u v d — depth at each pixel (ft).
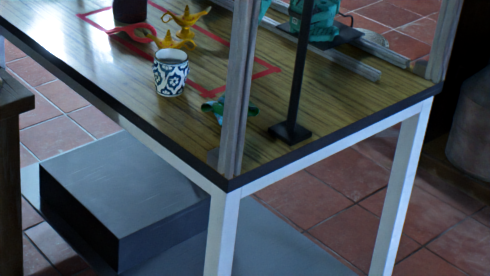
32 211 8.451
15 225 5.613
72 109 10.306
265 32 6.298
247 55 4.254
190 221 6.853
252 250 6.811
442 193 8.739
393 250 6.262
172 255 6.753
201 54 5.957
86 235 6.859
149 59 5.883
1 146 5.261
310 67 5.777
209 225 4.874
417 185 8.868
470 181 8.489
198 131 5.013
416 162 5.915
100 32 6.293
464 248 7.941
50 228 8.205
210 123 5.098
